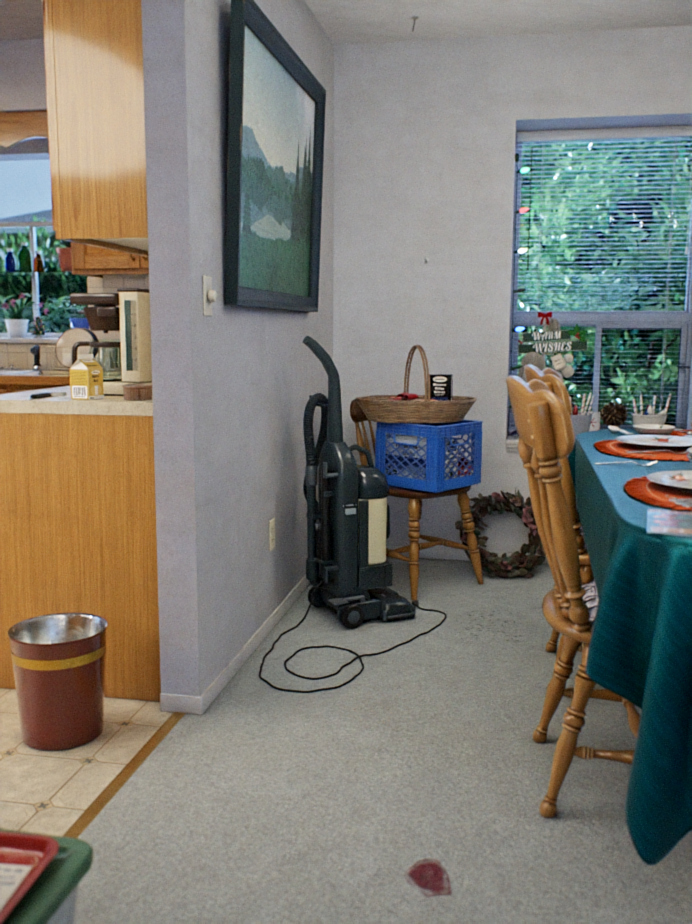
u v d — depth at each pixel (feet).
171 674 8.673
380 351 14.252
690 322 14.251
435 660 10.095
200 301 8.335
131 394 8.704
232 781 7.377
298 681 9.476
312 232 12.180
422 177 13.740
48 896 4.322
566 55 13.108
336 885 6.003
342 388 14.455
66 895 4.430
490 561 13.514
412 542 12.398
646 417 13.722
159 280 8.115
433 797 7.138
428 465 12.203
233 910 5.741
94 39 8.075
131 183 8.207
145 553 8.723
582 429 13.902
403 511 14.565
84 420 8.637
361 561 11.294
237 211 8.784
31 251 16.611
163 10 7.753
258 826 6.711
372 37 13.335
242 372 9.680
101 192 8.272
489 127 13.453
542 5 11.991
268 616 11.043
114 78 8.093
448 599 12.380
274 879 6.066
